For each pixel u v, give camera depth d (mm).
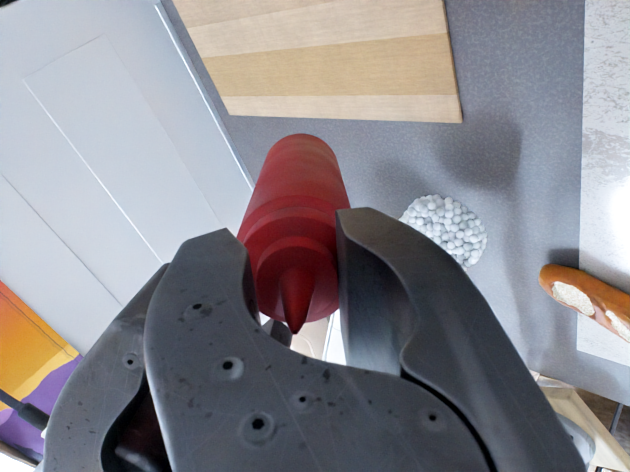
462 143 380
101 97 492
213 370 92
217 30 462
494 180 386
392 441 77
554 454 73
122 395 183
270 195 194
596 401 1748
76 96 473
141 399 230
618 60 269
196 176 601
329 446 77
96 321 538
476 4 298
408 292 107
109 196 521
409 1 320
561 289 393
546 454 74
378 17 343
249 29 434
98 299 534
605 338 431
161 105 546
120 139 516
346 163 488
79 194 497
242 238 191
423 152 412
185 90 565
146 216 558
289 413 83
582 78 289
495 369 88
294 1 380
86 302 524
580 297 386
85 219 507
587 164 325
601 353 448
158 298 115
